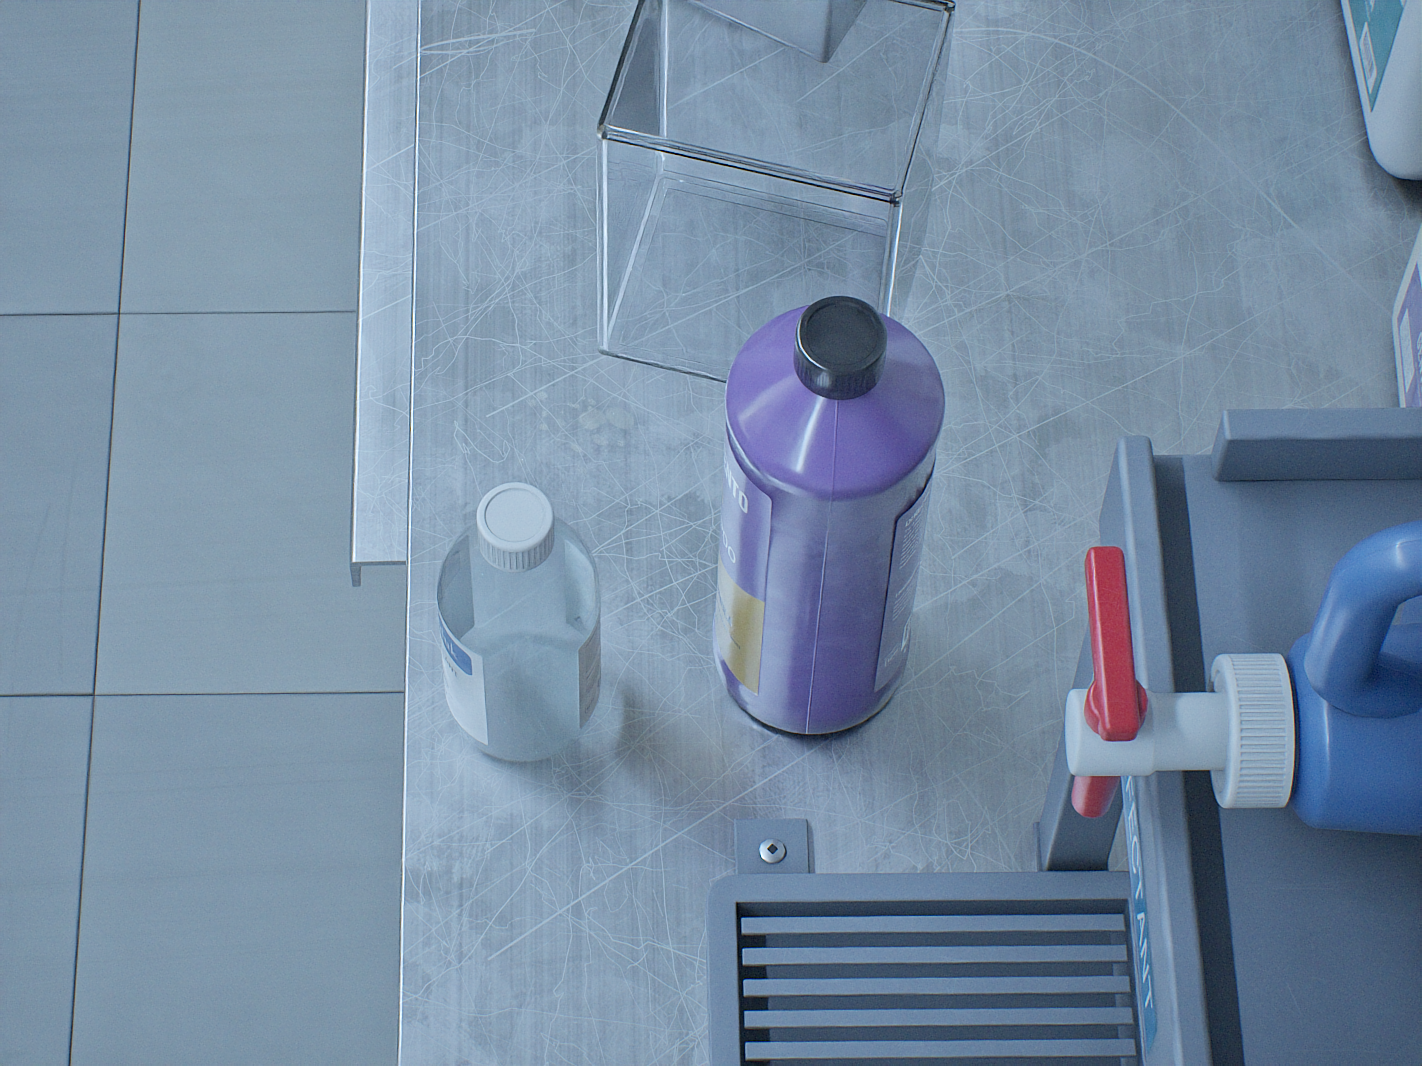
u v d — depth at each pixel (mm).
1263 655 1157
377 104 1771
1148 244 1668
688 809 1529
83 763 2532
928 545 1591
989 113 1705
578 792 1533
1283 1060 1152
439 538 1595
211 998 2444
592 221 1677
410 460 1615
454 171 1691
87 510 2631
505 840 1523
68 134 2796
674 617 1574
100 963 2457
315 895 2480
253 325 2708
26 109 2808
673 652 1566
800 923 1481
